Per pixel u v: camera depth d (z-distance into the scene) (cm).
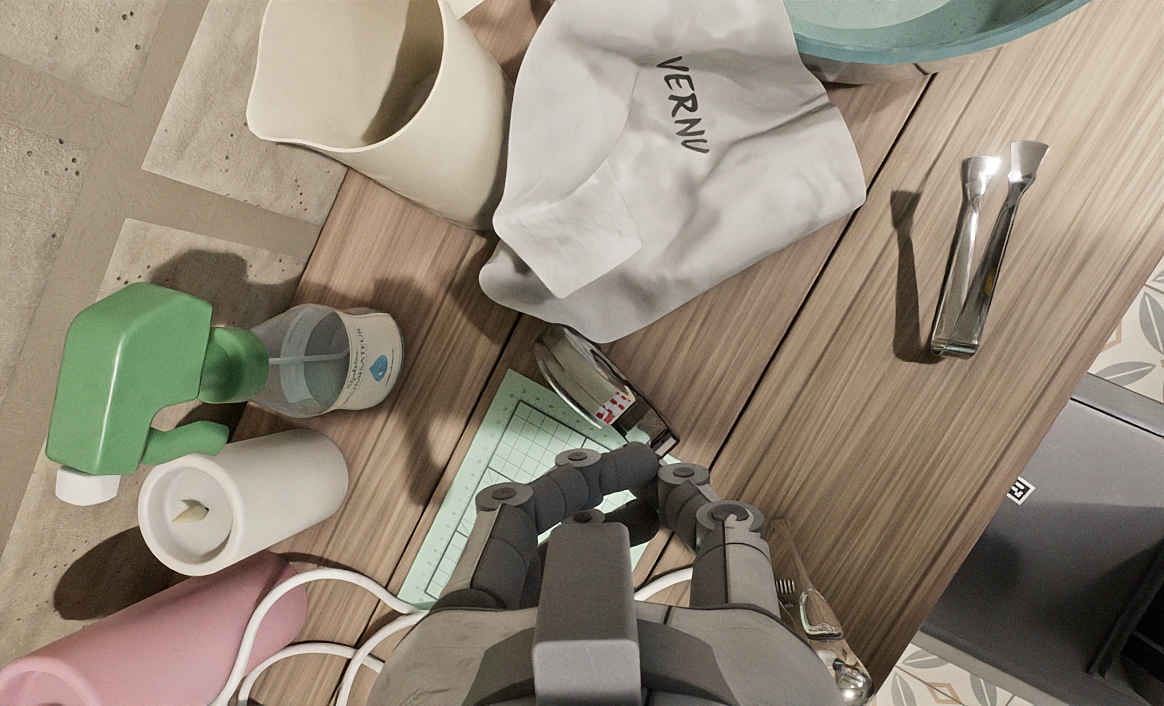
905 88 33.6
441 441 40.0
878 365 34.8
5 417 29.9
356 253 40.3
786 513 36.3
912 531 35.0
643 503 21.6
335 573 40.7
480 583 13.5
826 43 26.3
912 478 34.8
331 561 42.1
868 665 35.9
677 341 36.8
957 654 88.3
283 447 37.1
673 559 37.7
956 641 85.5
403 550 41.3
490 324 38.9
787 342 35.6
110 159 28.4
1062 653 82.9
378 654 41.9
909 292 34.2
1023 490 82.5
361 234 40.2
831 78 30.0
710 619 11.2
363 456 41.2
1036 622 83.3
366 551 41.6
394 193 39.5
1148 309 101.1
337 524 41.9
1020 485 82.5
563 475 19.0
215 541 33.5
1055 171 32.5
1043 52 32.3
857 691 21.7
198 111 30.9
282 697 43.6
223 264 37.6
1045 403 33.3
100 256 30.3
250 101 24.5
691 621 11.0
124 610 33.6
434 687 10.2
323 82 28.5
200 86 30.3
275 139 24.4
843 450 35.4
